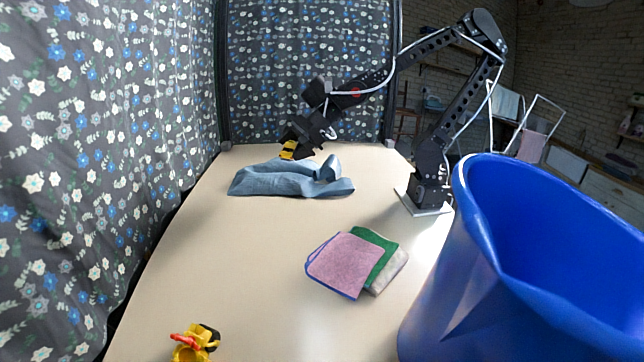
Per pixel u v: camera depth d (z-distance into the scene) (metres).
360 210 0.552
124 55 0.257
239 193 0.594
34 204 0.101
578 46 0.974
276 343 0.246
